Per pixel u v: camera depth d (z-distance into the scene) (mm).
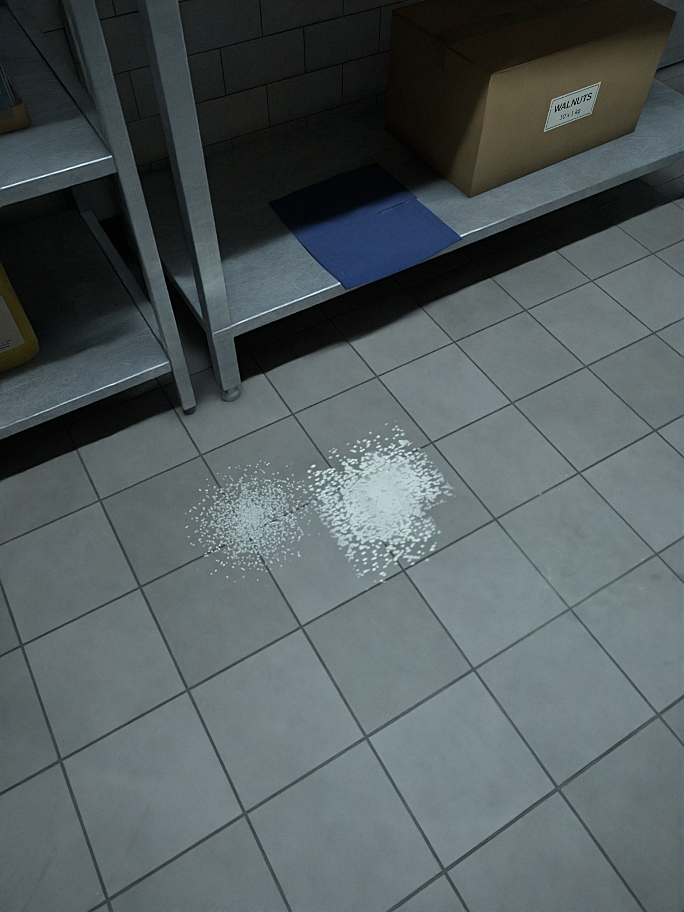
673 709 1069
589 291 1624
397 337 1530
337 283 1332
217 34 1439
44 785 997
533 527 1253
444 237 1411
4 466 1318
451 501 1284
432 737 1041
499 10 1443
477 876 937
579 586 1187
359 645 1122
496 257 1693
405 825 972
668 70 2250
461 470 1324
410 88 1502
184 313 1567
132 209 1008
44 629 1132
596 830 971
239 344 1512
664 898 925
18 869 936
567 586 1187
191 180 1013
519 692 1081
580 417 1403
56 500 1276
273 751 1027
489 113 1352
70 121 988
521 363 1488
